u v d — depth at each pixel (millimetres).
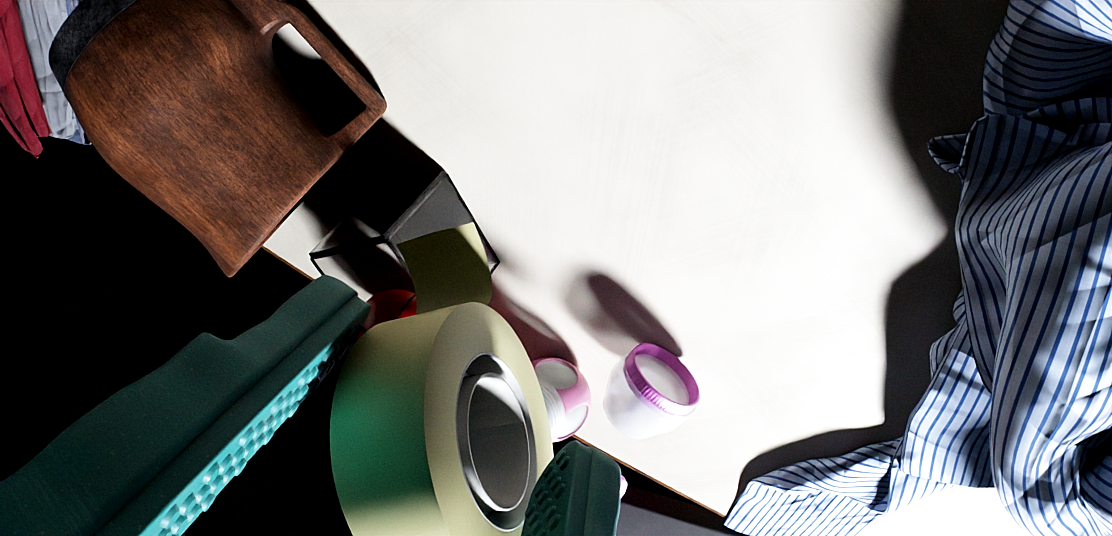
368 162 433
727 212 357
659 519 760
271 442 1603
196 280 1801
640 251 398
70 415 1396
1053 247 208
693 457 515
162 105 304
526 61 342
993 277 267
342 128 375
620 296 428
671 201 366
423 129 398
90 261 1678
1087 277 197
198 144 318
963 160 252
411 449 94
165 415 64
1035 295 217
